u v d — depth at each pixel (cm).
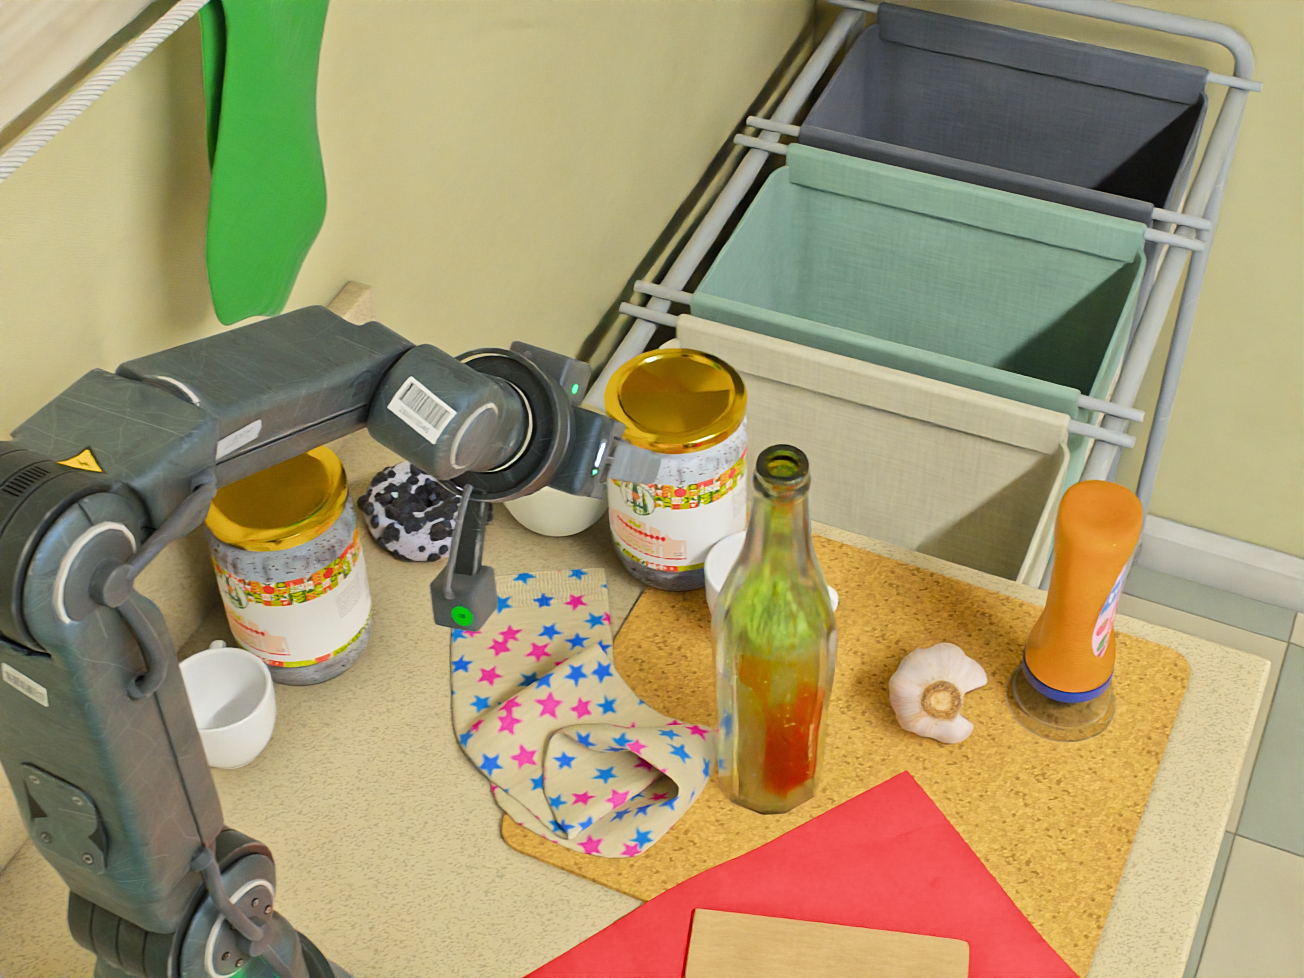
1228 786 109.2
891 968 100.4
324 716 114.0
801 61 209.9
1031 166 200.7
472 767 111.1
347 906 104.6
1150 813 108.0
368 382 77.7
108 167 100.6
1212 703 113.4
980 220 174.1
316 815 108.9
